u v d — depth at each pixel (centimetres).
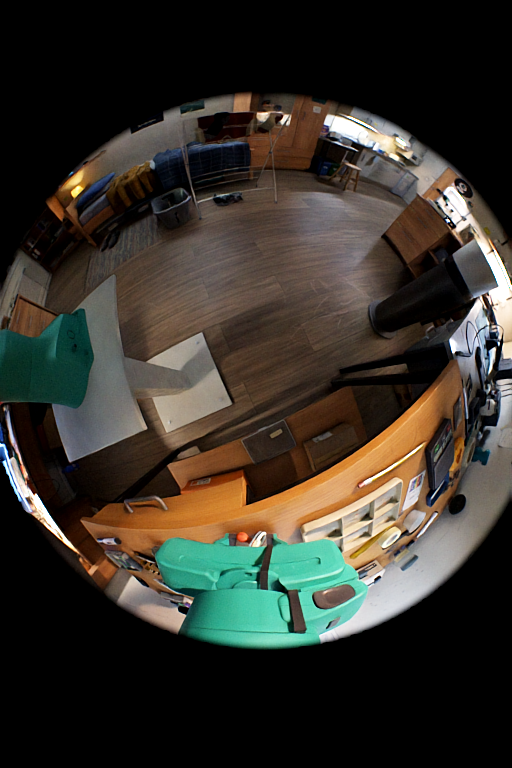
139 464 82.9
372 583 10.8
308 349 99.6
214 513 19.9
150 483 82.2
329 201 120.2
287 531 17.7
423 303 60.9
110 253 92.9
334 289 105.6
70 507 38.2
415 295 63.4
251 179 114.3
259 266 102.3
